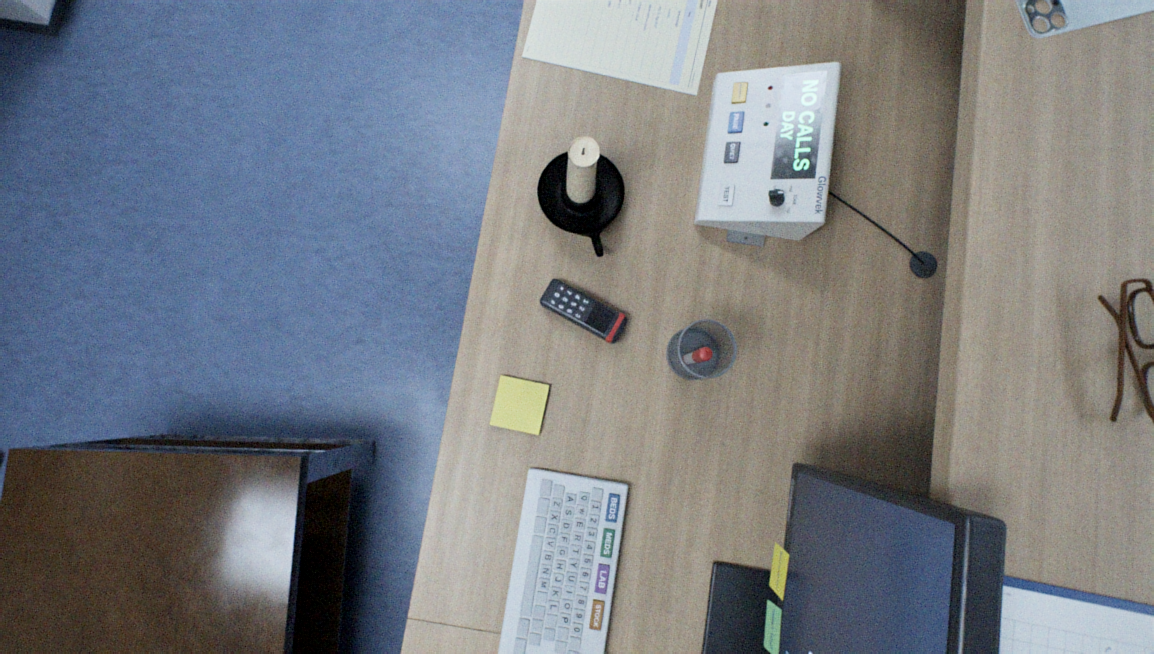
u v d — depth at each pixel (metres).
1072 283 0.514
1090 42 0.545
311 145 1.680
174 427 1.569
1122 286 0.486
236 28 1.728
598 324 0.831
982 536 0.422
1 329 1.602
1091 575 0.480
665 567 0.813
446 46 1.725
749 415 0.842
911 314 0.864
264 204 1.655
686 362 0.811
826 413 0.843
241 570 1.099
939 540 0.448
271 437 1.567
